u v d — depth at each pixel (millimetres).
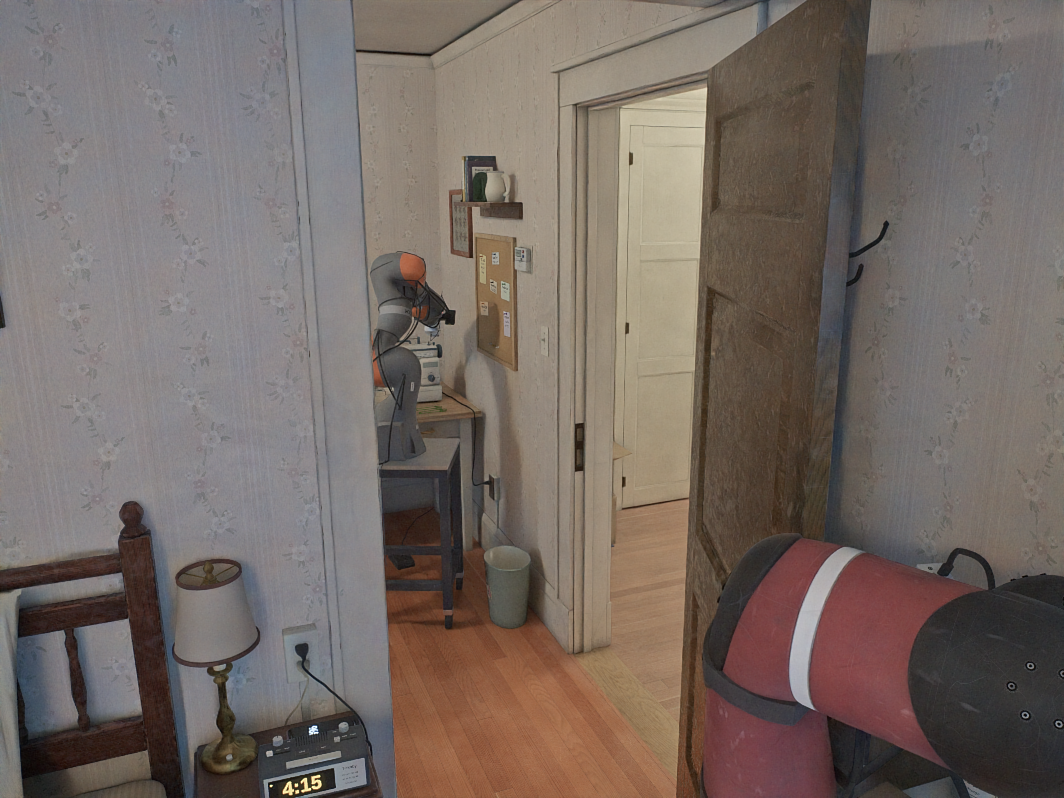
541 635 3312
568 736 2692
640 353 4449
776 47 1371
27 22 1318
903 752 1605
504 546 3505
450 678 3020
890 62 1471
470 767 2548
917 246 1455
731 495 1712
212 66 1431
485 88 3488
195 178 1461
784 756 544
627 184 4180
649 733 2697
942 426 1442
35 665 1546
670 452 4674
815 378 1200
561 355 2957
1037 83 1220
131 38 1376
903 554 1555
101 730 1568
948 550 1456
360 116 4087
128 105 1397
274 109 1484
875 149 1523
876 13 1489
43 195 1380
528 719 2780
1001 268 1305
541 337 3154
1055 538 1264
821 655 468
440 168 4251
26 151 1357
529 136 3083
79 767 1621
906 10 1427
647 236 4302
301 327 1590
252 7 1434
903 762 1608
